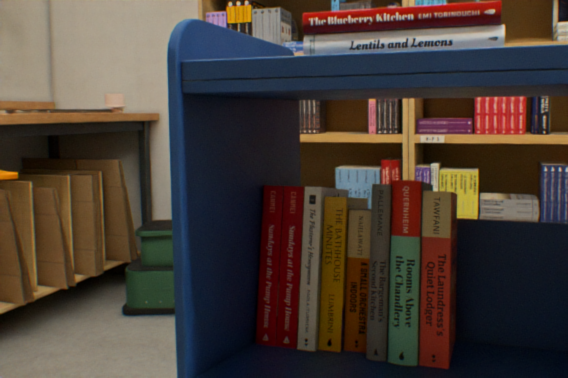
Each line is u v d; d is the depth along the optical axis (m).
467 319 0.802
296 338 0.721
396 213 0.692
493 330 0.790
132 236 2.535
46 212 2.091
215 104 0.630
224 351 0.658
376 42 0.619
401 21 0.608
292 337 0.722
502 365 0.680
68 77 2.858
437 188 2.016
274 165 0.808
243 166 0.705
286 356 0.683
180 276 0.568
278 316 0.731
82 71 2.828
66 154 2.898
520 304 0.783
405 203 0.688
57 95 2.888
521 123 1.910
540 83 0.455
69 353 1.897
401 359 0.668
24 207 2.089
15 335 2.053
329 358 0.682
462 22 0.592
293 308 0.726
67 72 2.858
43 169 2.563
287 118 0.859
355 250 0.734
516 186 2.193
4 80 2.603
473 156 2.236
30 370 1.767
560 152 2.134
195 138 0.588
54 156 2.812
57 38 2.862
